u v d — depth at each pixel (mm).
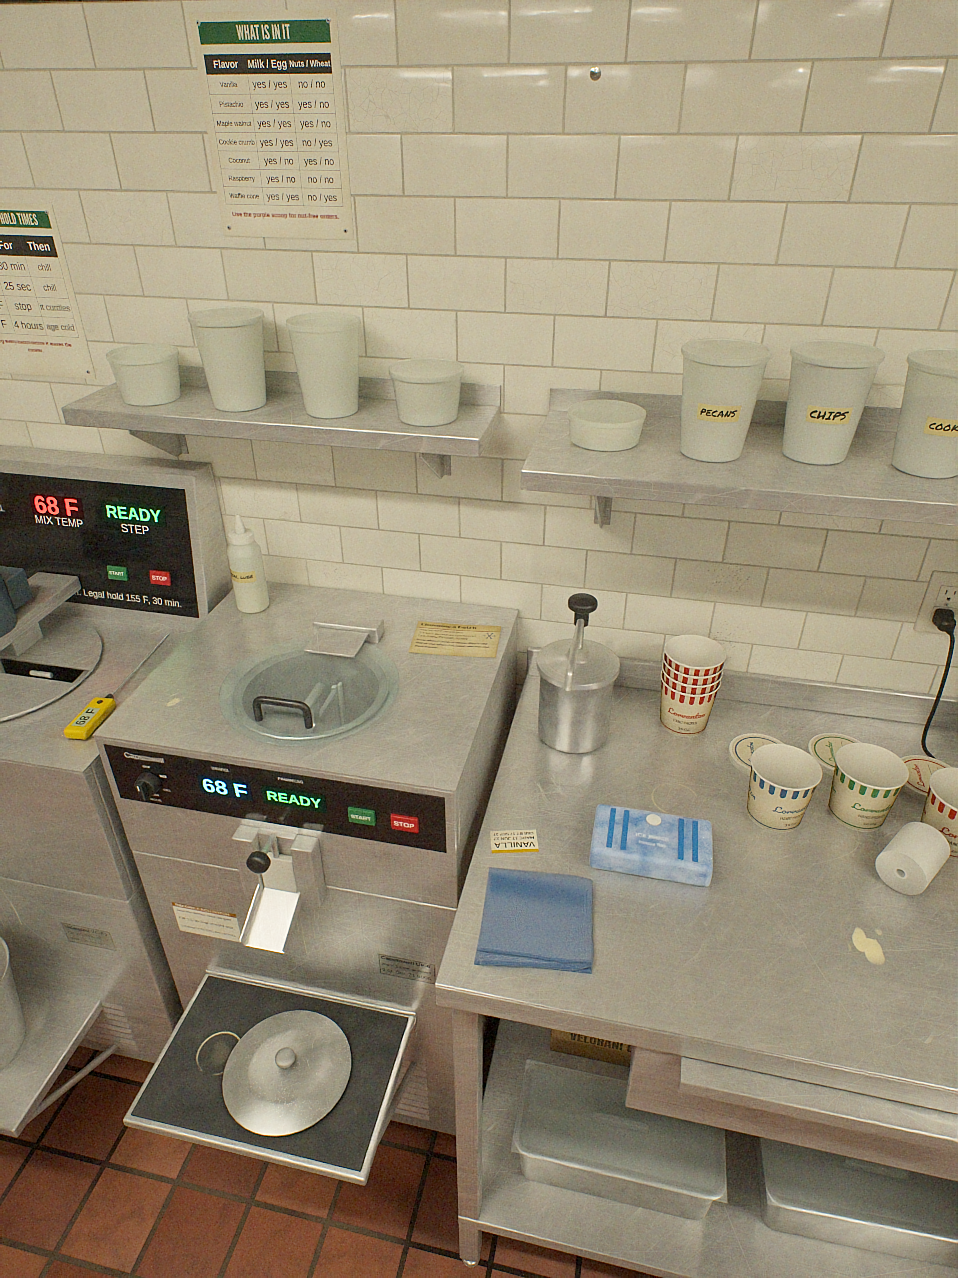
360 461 1448
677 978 1037
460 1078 1195
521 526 1446
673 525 1383
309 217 1248
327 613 1463
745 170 1097
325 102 1161
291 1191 1646
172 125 1224
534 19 1061
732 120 1071
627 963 1055
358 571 1572
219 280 1332
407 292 1277
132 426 1324
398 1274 1530
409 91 1133
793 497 1040
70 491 1520
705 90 1061
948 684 1427
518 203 1177
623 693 1543
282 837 1239
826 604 1398
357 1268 1537
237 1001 1449
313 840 1233
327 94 1156
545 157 1139
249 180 1239
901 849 1129
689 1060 999
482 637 1448
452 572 1527
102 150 1265
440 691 1316
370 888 1276
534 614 1536
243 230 1279
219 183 1250
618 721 1472
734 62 1040
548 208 1172
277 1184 1656
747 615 1441
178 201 1280
